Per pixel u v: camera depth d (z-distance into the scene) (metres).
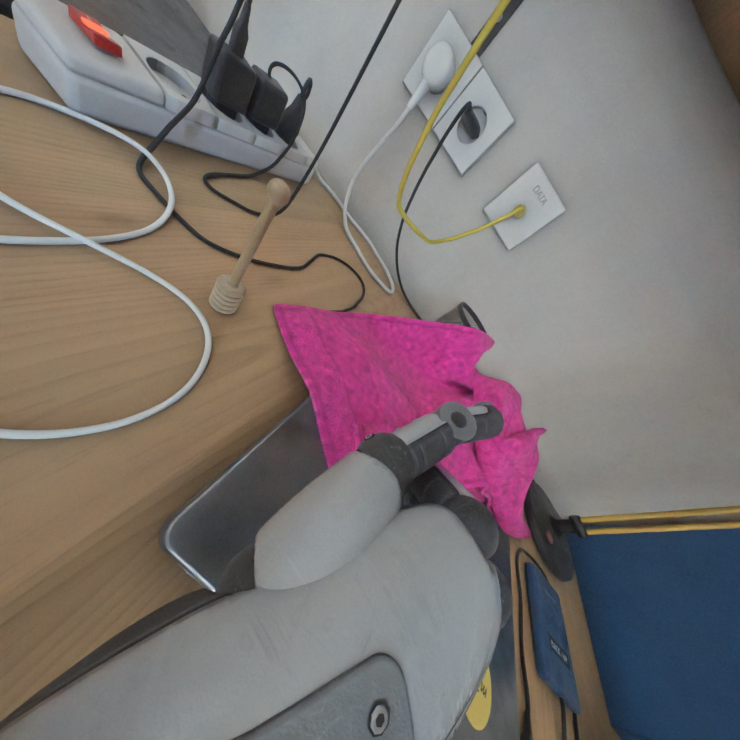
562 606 0.368
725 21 0.220
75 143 0.167
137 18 0.258
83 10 0.211
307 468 0.158
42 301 0.122
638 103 0.272
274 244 0.268
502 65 0.304
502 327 0.439
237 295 0.176
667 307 0.333
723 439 0.369
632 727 0.307
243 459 0.134
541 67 0.291
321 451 0.170
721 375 0.339
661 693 0.313
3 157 0.137
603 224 0.326
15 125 0.147
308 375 0.194
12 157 0.139
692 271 0.309
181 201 0.207
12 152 0.140
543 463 0.522
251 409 0.172
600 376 0.404
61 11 0.159
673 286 0.322
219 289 0.173
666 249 0.311
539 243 0.364
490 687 0.183
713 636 0.324
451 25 0.301
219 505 0.118
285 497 0.141
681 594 0.368
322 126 0.425
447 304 0.464
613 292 0.351
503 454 0.291
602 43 0.266
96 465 0.111
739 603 0.332
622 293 0.347
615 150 0.294
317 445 0.170
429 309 0.484
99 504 0.107
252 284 0.222
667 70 0.256
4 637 0.081
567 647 0.298
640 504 0.469
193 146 0.238
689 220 0.292
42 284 0.125
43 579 0.091
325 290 0.297
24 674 0.081
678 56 0.249
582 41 0.271
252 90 0.243
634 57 0.261
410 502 0.094
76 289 0.134
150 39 0.258
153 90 0.189
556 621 0.307
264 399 0.182
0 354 0.106
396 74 0.352
